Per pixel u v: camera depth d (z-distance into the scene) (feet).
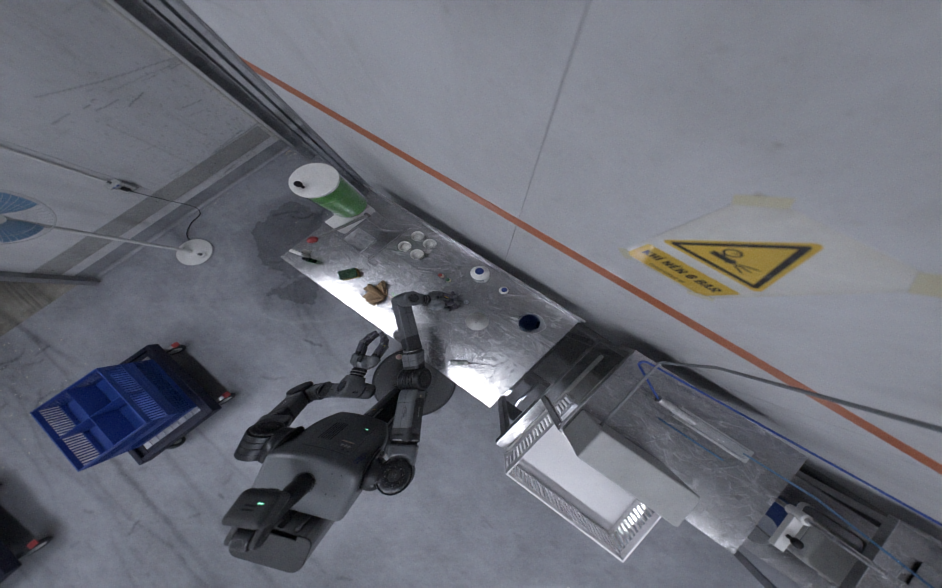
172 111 5.916
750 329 1.642
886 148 0.574
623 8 0.620
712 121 0.724
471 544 5.772
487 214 2.680
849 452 2.760
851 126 0.575
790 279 1.072
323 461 2.395
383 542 5.814
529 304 4.235
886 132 0.552
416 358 3.330
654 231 1.318
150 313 7.161
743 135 0.711
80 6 4.251
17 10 3.941
